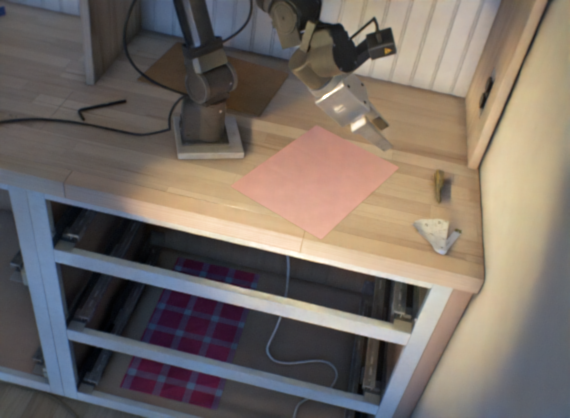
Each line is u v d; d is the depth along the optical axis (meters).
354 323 1.308
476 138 1.348
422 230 1.197
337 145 1.366
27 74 1.417
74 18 1.631
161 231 2.101
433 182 1.316
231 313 1.977
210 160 1.275
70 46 1.527
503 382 0.918
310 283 2.111
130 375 1.773
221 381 1.796
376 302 1.680
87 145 1.260
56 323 1.519
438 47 1.516
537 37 1.154
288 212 1.190
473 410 1.027
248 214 1.173
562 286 0.787
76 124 1.306
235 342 1.899
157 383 1.765
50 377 1.690
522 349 0.874
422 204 1.259
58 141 1.258
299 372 1.853
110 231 1.753
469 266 1.148
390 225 1.201
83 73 1.448
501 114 1.292
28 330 1.838
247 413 1.735
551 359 0.769
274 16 1.006
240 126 1.373
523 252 0.963
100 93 1.398
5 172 1.184
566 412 0.695
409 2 1.461
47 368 1.663
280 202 1.208
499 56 1.306
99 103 1.370
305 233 1.156
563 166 0.878
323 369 1.871
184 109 1.236
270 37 1.583
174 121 1.333
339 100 1.063
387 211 1.230
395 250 1.153
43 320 1.521
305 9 0.989
